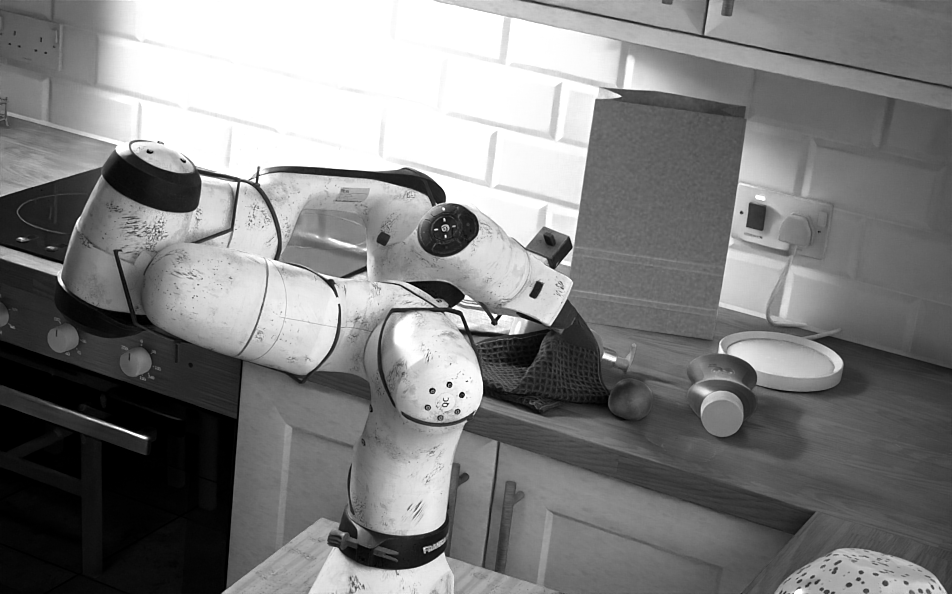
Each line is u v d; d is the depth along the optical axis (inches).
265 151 124.45
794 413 96.76
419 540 80.25
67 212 114.14
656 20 95.31
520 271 87.54
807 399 98.81
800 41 92.01
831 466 90.84
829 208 106.46
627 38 96.49
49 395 107.87
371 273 87.18
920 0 88.96
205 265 74.20
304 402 99.25
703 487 88.32
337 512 100.38
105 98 129.73
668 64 109.28
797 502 86.50
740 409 91.92
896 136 103.94
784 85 106.25
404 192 87.84
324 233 115.70
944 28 88.52
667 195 103.51
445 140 117.69
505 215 117.02
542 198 115.59
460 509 96.23
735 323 108.89
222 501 103.71
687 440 91.93
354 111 120.35
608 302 105.88
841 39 91.01
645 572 92.22
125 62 128.09
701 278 104.77
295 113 122.54
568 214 114.94
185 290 73.71
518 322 97.88
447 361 75.03
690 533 90.19
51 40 129.88
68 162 124.77
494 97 115.27
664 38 95.53
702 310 105.31
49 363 107.23
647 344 104.02
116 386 105.25
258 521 102.85
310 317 75.44
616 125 102.62
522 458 93.65
